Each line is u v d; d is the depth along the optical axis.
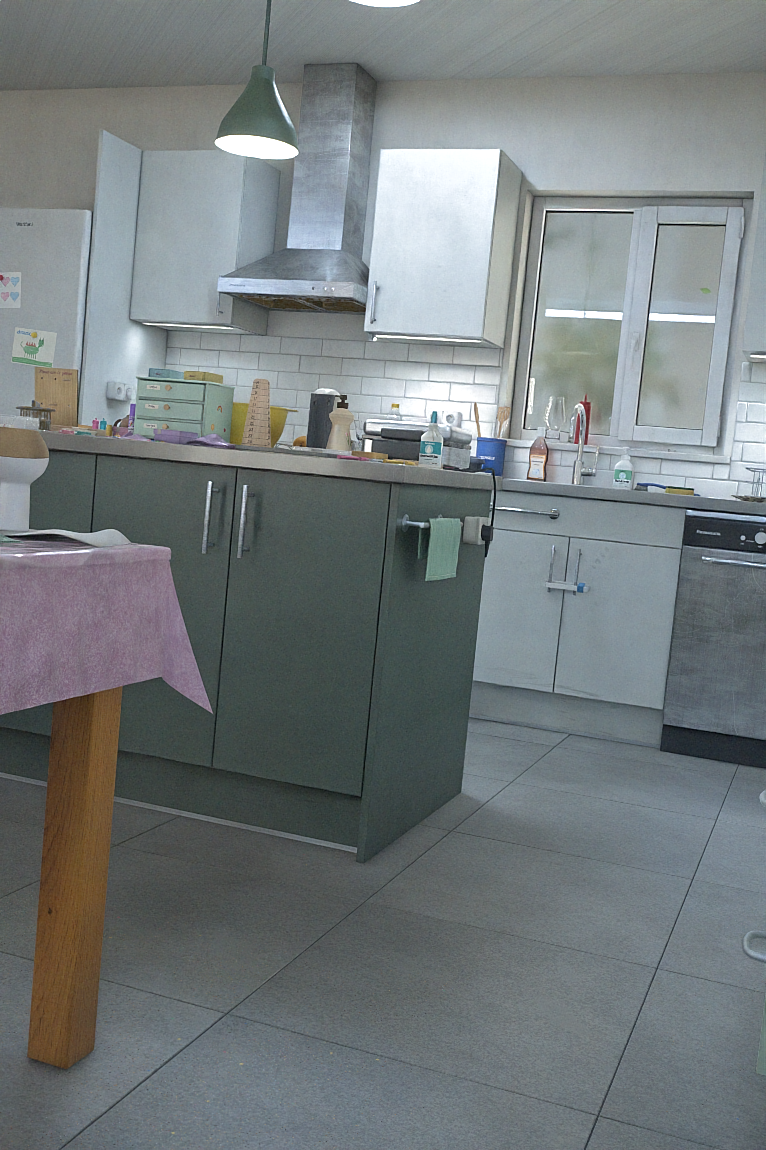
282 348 5.351
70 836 1.693
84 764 1.679
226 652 2.846
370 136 5.149
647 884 2.791
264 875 2.605
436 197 4.726
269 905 2.431
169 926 2.274
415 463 2.997
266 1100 1.686
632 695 4.299
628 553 4.283
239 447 2.833
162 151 5.144
